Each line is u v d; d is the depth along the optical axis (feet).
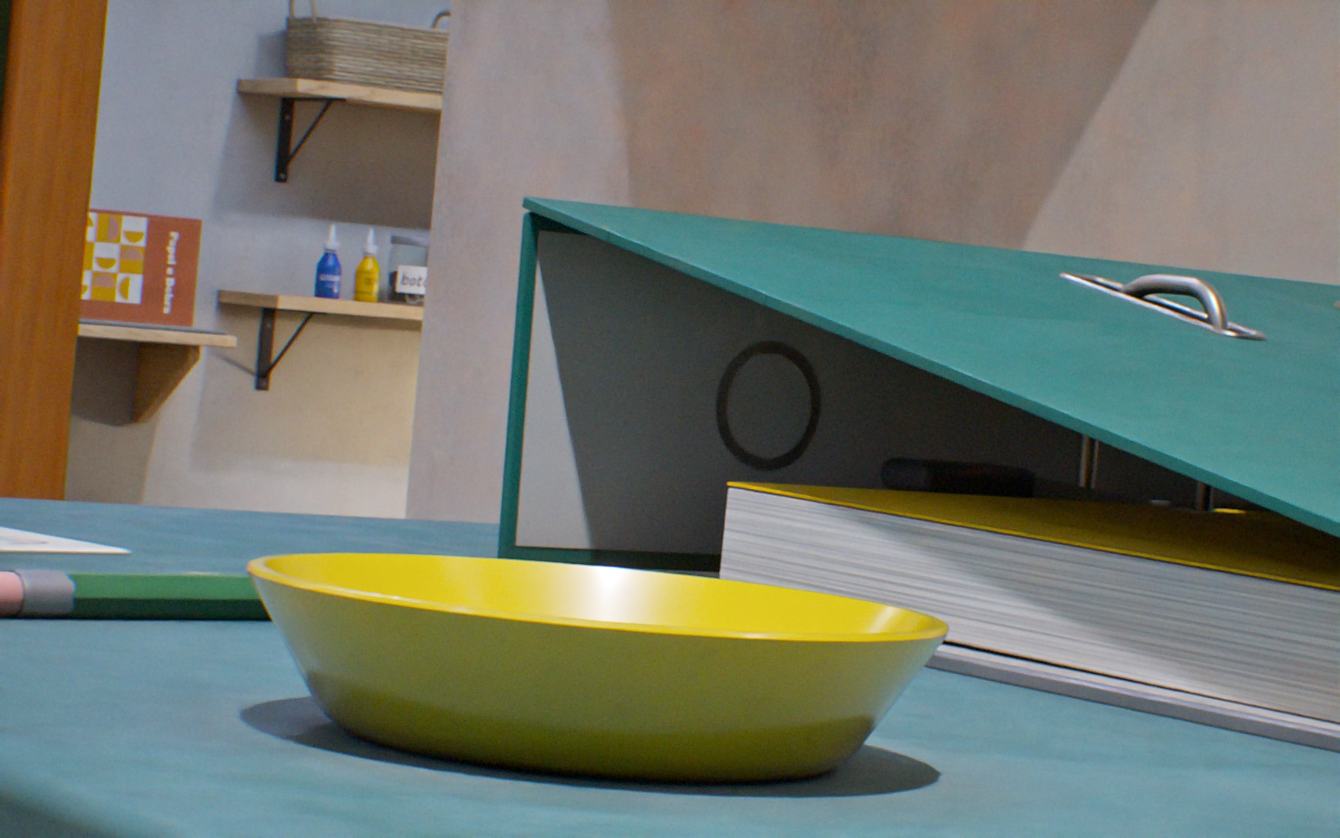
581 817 1.364
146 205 18.560
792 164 4.411
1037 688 2.010
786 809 1.438
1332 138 3.671
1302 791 1.653
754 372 2.556
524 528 2.452
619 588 1.702
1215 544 2.135
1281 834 1.498
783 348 2.569
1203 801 1.584
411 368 19.490
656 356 2.507
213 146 18.745
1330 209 3.668
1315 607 1.901
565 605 1.694
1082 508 2.389
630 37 4.713
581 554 2.481
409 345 19.473
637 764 1.464
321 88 18.332
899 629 1.612
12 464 7.877
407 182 19.392
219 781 1.368
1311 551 2.158
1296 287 2.818
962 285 2.442
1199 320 2.524
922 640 1.511
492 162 4.969
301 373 19.126
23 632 1.820
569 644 1.429
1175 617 1.983
